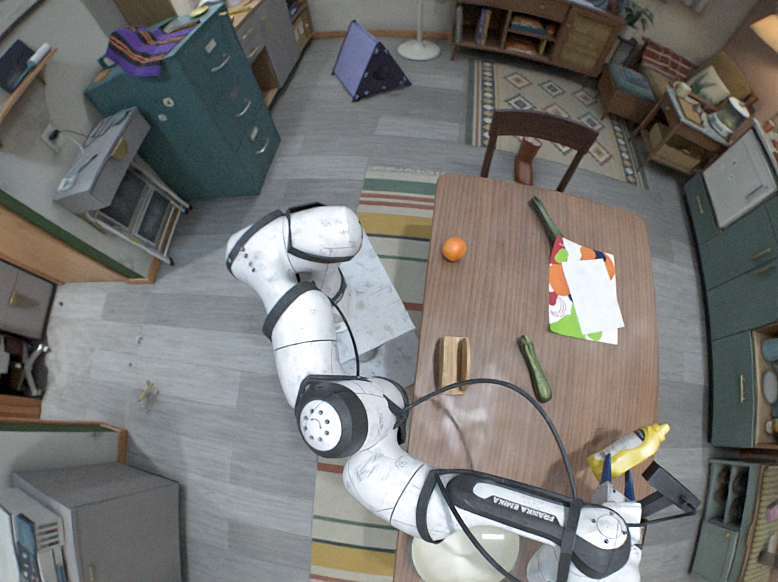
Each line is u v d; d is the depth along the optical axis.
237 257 0.515
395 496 0.449
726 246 1.389
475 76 1.896
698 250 1.706
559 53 1.637
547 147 1.798
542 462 0.792
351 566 1.426
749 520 1.106
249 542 1.428
